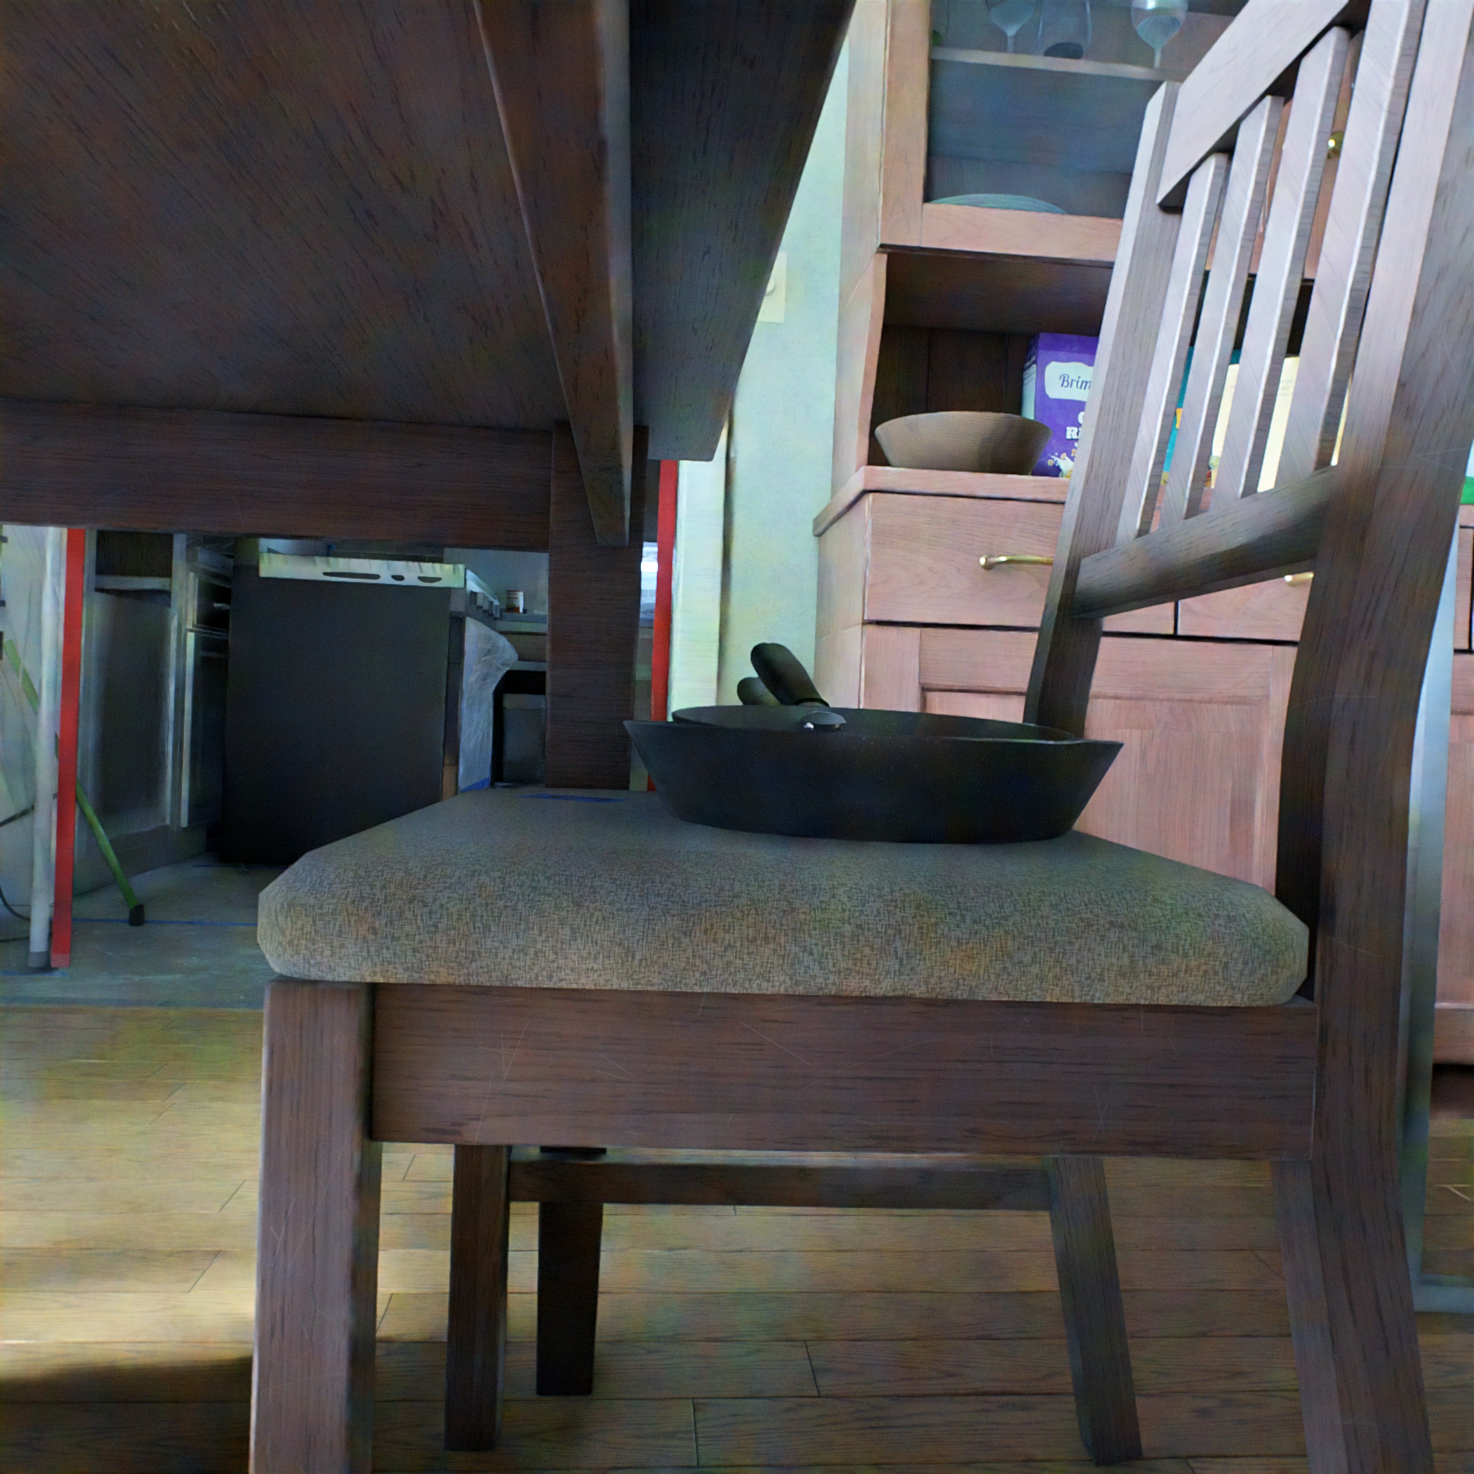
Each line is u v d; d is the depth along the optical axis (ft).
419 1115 1.426
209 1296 3.370
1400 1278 1.511
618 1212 4.059
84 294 2.095
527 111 0.784
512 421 2.919
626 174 1.325
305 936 1.383
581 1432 2.813
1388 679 1.499
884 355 6.306
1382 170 1.766
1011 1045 1.465
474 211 1.676
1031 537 5.028
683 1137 1.444
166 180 1.612
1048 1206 2.818
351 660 11.384
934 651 4.999
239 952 7.861
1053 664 2.728
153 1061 5.483
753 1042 1.447
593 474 2.004
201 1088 5.140
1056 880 1.508
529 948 1.395
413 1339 3.192
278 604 11.316
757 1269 3.684
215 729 12.003
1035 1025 1.466
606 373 1.395
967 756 1.684
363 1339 1.440
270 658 11.316
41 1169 4.200
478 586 12.353
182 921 8.819
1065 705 2.730
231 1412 2.828
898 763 1.679
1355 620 1.496
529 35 0.694
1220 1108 1.481
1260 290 2.080
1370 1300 1.509
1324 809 1.497
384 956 1.386
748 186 1.561
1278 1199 1.601
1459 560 5.203
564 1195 2.754
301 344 2.346
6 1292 3.337
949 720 2.347
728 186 1.564
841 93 6.403
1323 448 1.766
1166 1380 3.141
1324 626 1.549
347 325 2.215
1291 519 1.759
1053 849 1.774
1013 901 1.452
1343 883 1.499
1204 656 5.105
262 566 11.295
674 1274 3.628
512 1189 2.747
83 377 2.660
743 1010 1.446
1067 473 6.146
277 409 2.891
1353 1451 1.511
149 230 1.790
